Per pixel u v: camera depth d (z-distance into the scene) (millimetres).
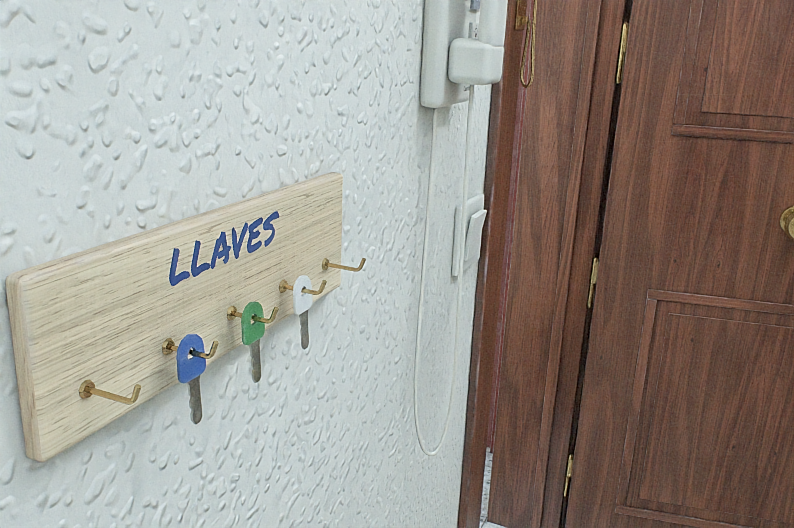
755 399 1852
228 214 467
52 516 393
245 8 471
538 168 1902
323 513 697
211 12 442
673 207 1772
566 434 2060
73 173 369
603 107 1799
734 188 1729
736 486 1927
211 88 454
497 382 2515
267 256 514
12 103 332
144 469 454
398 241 754
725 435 1895
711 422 1894
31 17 334
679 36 1666
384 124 681
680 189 1757
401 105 707
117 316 393
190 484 500
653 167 1757
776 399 1840
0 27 321
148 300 412
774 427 1861
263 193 516
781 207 1717
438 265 873
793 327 1786
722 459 1915
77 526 411
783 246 1740
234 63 470
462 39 718
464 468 1104
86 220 382
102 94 378
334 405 681
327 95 580
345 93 605
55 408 365
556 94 1837
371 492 798
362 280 692
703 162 1729
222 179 478
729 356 1837
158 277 417
